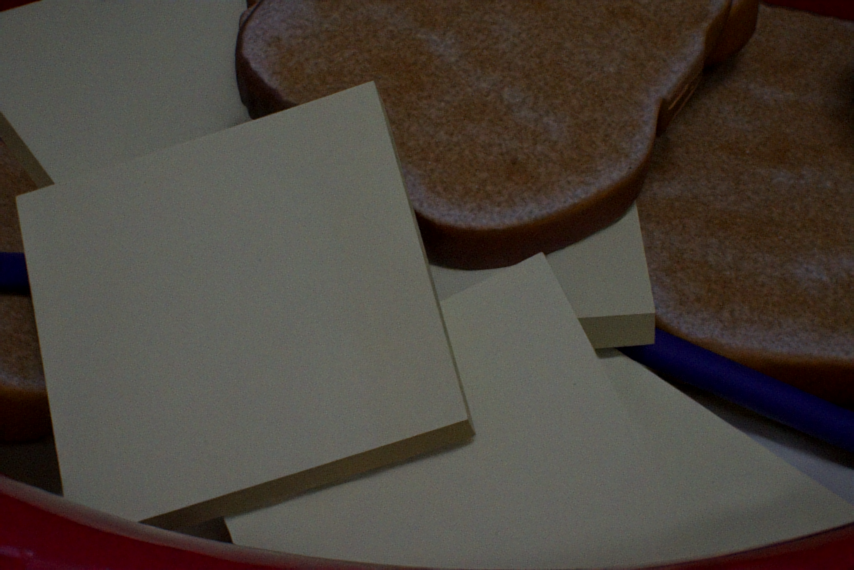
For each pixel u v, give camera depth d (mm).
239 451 339
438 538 338
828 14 521
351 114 365
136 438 345
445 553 337
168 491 339
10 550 253
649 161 379
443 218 363
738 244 401
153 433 344
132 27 443
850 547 257
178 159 369
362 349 343
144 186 368
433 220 363
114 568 252
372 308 346
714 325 385
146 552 256
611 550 332
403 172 369
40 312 361
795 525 352
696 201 410
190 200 365
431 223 364
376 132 363
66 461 345
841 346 384
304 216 358
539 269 352
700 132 425
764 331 385
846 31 455
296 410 340
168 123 424
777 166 420
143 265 360
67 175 407
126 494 340
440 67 383
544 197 366
